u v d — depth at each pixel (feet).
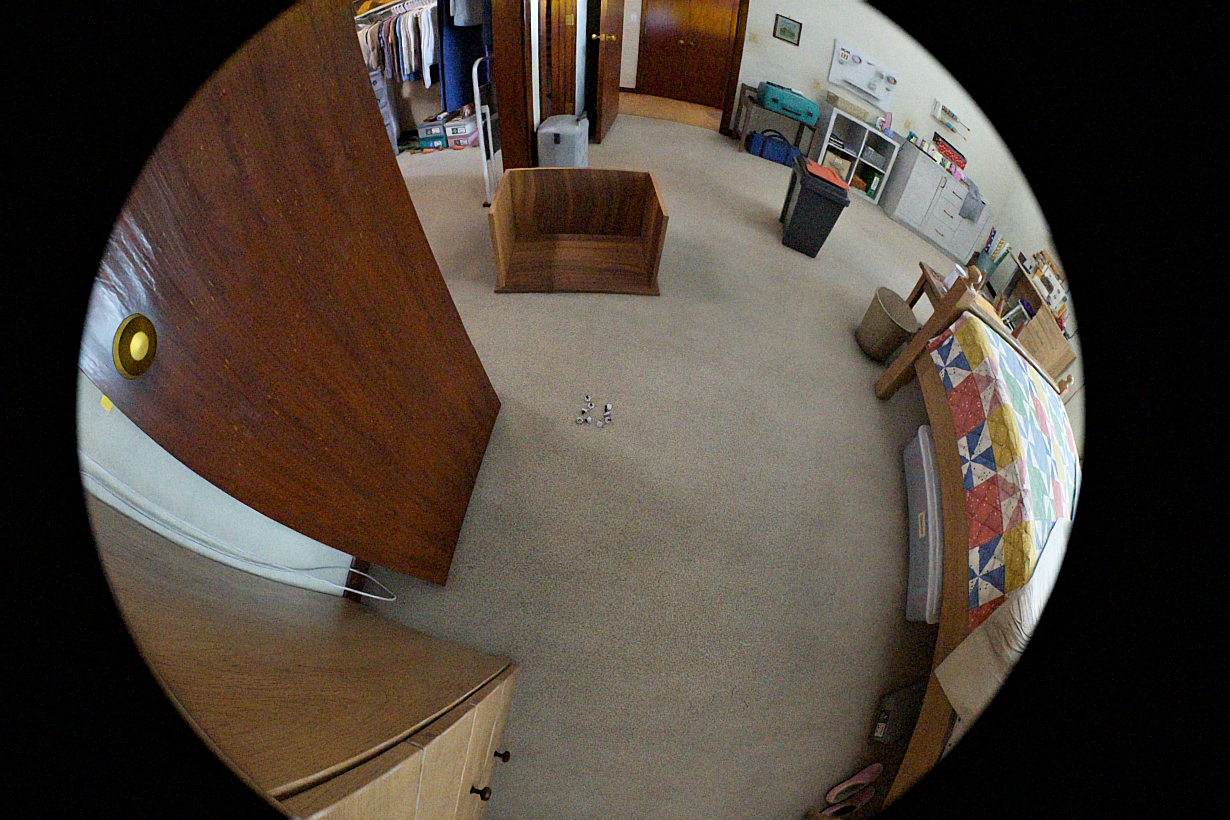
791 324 4.528
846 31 3.314
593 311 4.485
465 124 6.863
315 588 2.191
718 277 4.901
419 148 7.660
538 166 5.079
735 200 6.181
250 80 0.435
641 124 8.452
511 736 2.270
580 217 4.934
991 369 1.837
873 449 3.628
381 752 0.502
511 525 3.250
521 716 2.385
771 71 5.990
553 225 5.057
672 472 3.516
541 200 4.670
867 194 7.539
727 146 8.004
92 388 0.354
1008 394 1.680
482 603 2.895
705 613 2.864
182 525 0.961
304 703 0.511
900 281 5.502
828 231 4.768
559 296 4.605
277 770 0.188
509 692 1.986
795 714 2.235
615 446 3.640
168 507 0.870
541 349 4.190
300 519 1.391
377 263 1.728
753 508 3.333
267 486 1.188
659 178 6.427
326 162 1.119
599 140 7.190
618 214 4.873
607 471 3.516
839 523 3.214
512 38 2.954
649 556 3.132
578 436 3.685
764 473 3.507
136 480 0.650
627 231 5.133
